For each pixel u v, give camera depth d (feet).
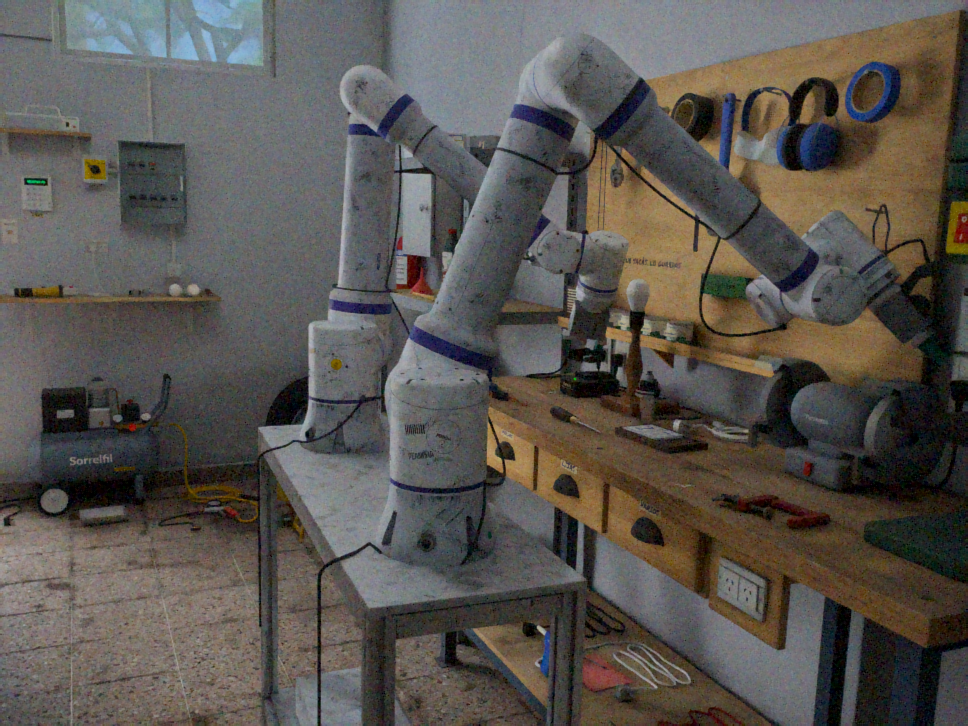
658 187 8.297
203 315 15.212
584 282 7.437
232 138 14.950
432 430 4.648
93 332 14.584
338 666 9.430
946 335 5.722
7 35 13.441
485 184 5.294
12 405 14.288
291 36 15.063
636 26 8.690
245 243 15.296
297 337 15.895
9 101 13.622
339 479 6.172
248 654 9.633
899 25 5.834
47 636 9.915
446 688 9.050
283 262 15.595
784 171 6.824
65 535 12.971
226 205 15.079
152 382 15.060
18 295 13.465
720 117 7.469
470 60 12.293
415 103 6.821
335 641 9.980
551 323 9.831
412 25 14.292
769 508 5.088
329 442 6.842
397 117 6.742
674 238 8.107
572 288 9.363
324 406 6.880
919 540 4.558
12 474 14.445
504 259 5.260
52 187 14.028
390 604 4.212
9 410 14.283
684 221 7.964
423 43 13.883
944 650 4.116
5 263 13.939
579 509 6.805
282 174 15.356
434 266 13.835
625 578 9.257
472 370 5.013
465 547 4.726
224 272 15.236
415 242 13.108
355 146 7.255
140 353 14.914
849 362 6.321
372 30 15.569
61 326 14.386
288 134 15.292
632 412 7.671
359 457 6.746
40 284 14.174
